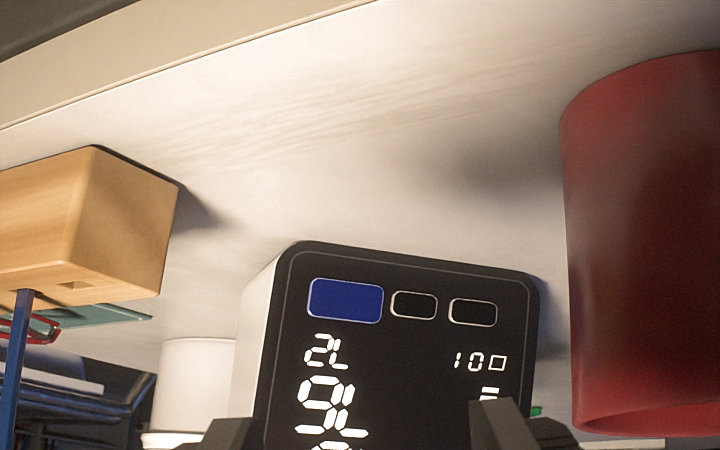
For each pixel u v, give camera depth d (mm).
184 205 297
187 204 296
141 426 3927
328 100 219
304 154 252
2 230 250
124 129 240
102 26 233
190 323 477
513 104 216
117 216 248
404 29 185
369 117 227
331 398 310
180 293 414
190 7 211
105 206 245
